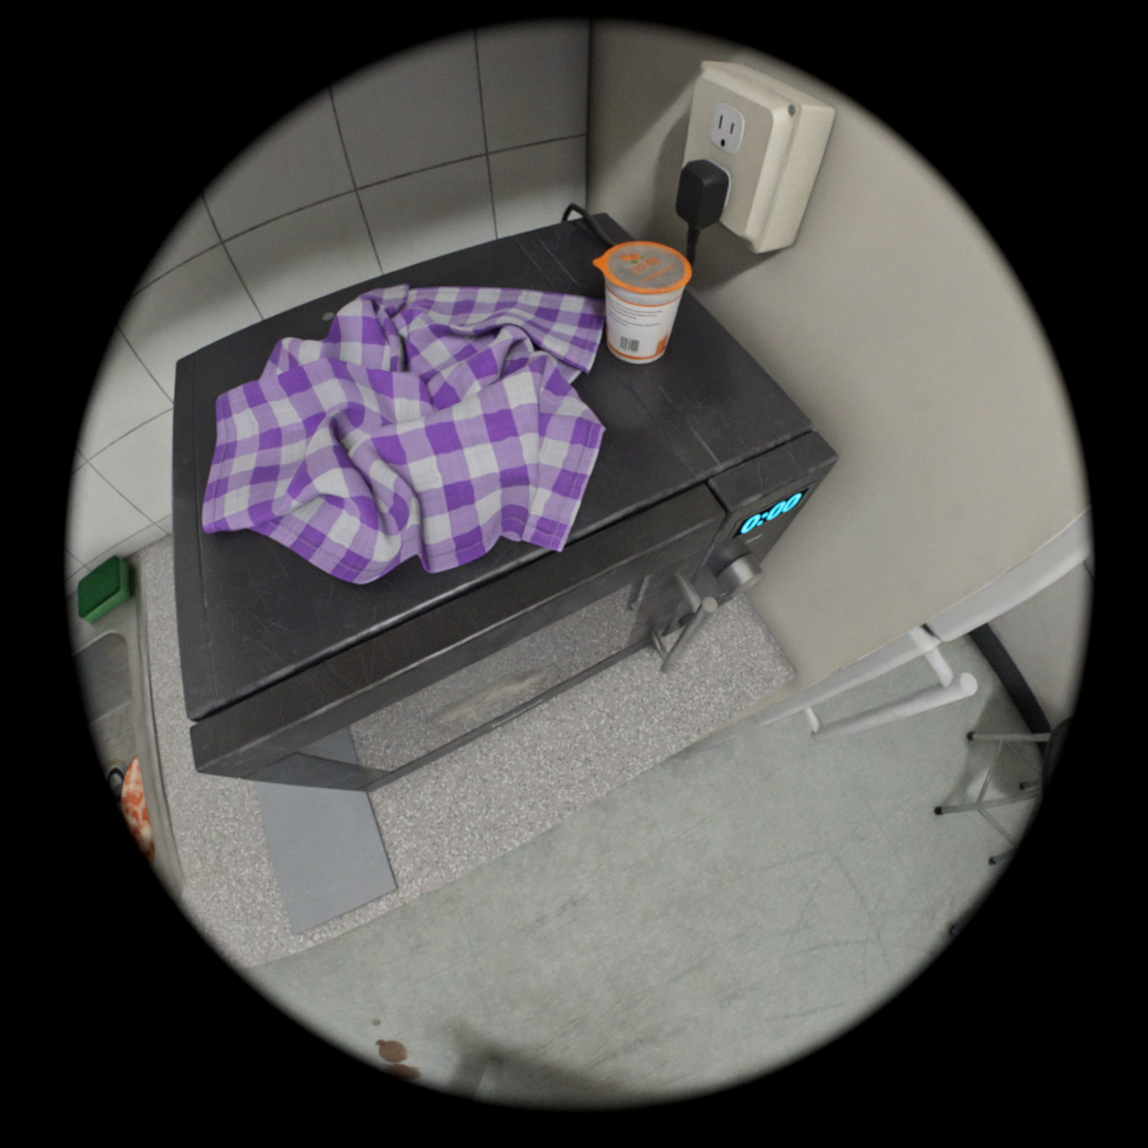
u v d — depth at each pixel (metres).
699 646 0.567
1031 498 0.235
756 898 1.185
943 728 1.384
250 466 0.314
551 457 0.325
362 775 0.398
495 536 0.281
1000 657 1.424
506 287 0.417
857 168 0.248
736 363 0.375
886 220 0.249
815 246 0.306
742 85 0.249
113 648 0.581
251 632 0.267
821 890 1.189
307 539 0.294
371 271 0.504
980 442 0.255
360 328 0.339
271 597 0.277
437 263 0.436
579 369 0.359
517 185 0.503
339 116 0.359
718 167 0.293
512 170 0.486
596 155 0.497
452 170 0.457
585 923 1.160
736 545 0.385
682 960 1.119
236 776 0.263
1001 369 0.224
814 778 1.326
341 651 0.269
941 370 0.261
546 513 0.305
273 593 0.278
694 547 0.335
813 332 0.343
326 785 0.371
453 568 0.288
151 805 0.460
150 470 0.536
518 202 0.520
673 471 0.324
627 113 0.415
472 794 0.490
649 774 1.334
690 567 0.371
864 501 0.363
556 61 0.403
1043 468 0.221
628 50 0.362
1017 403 0.223
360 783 0.419
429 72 0.363
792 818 1.278
